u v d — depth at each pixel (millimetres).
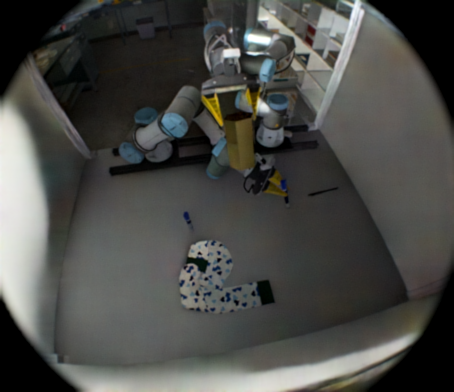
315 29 1181
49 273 636
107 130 2495
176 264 716
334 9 982
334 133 964
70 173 849
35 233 605
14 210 531
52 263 660
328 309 629
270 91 1522
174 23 4319
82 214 825
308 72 1361
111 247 749
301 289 665
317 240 755
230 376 278
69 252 737
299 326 606
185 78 3119
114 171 907
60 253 712
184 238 767
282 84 1521
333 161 961
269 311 632
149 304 646
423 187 556
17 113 561
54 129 762
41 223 640
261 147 962
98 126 2546
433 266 534
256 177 674
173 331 604
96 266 711
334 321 608
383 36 568
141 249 745
